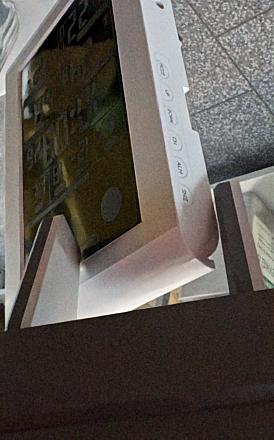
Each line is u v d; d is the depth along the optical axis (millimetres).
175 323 107
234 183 162
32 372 107
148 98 171
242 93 1420
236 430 89
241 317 104
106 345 107
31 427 100
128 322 110
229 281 128
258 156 1631
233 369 95
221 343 100
